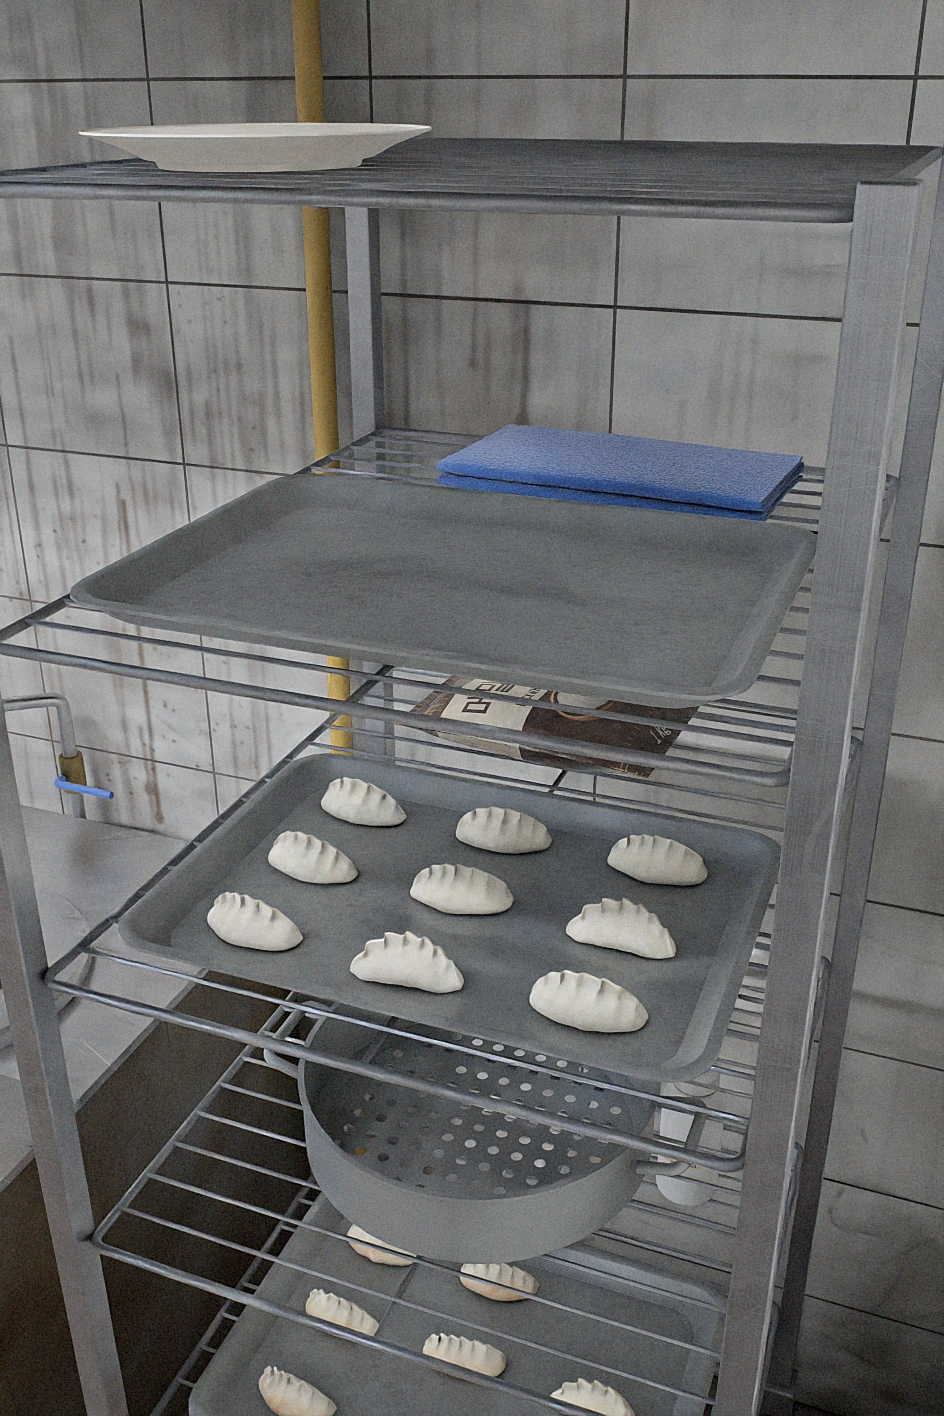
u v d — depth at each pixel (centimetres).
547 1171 110.2
